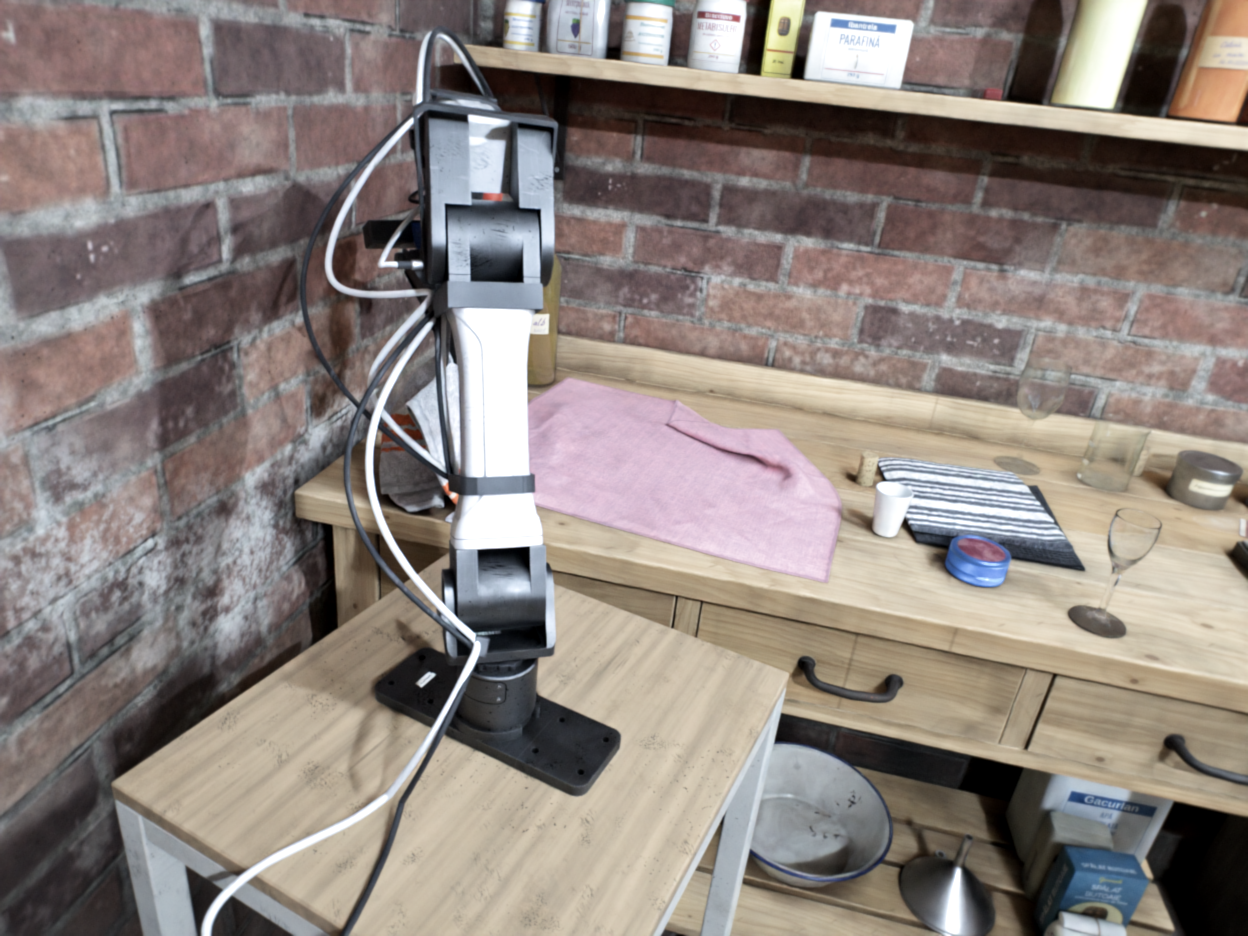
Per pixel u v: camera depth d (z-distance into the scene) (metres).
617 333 1.481
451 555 0.659
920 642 0.915
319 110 0.965
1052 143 1.225
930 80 1.226
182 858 0.589
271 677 0.710
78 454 0.715
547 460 1.147
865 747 1.716
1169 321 1.284
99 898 0.840
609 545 0.976
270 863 0.548
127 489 0.776
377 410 0.641
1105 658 0.876
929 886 1.368
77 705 0.762
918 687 0.977
